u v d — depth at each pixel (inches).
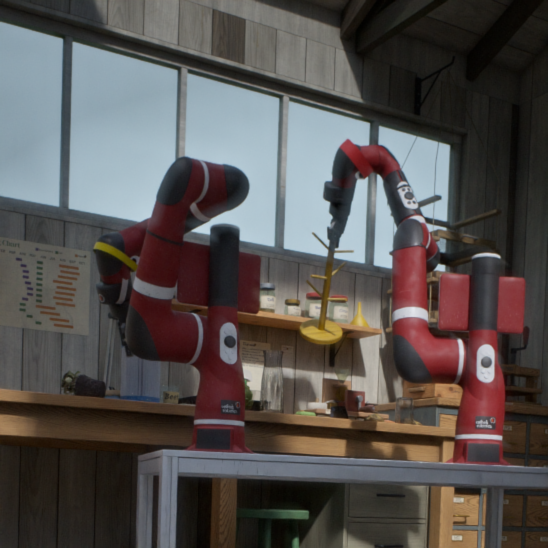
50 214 134.16
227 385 100.55
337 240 132.27
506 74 173.79
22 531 134.67
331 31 155.12
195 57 144.37
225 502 120.19
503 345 176.95
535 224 171.90
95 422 112.07
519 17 158.14
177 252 96.19
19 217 132.10
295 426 125.56
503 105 173.83
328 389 149.70
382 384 163.91
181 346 101.00
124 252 106.25
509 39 162.24
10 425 107.21
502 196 174.89
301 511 130.12
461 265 171.26
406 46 162.57
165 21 141.04
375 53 159.55
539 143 171.20
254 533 153.11
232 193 96.42
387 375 164.33
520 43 168.53
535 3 155.93
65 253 135.50
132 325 99.10
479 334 109.23
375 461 98.97
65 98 135.74
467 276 110.87
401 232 115.09
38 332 134.26
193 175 93.23
